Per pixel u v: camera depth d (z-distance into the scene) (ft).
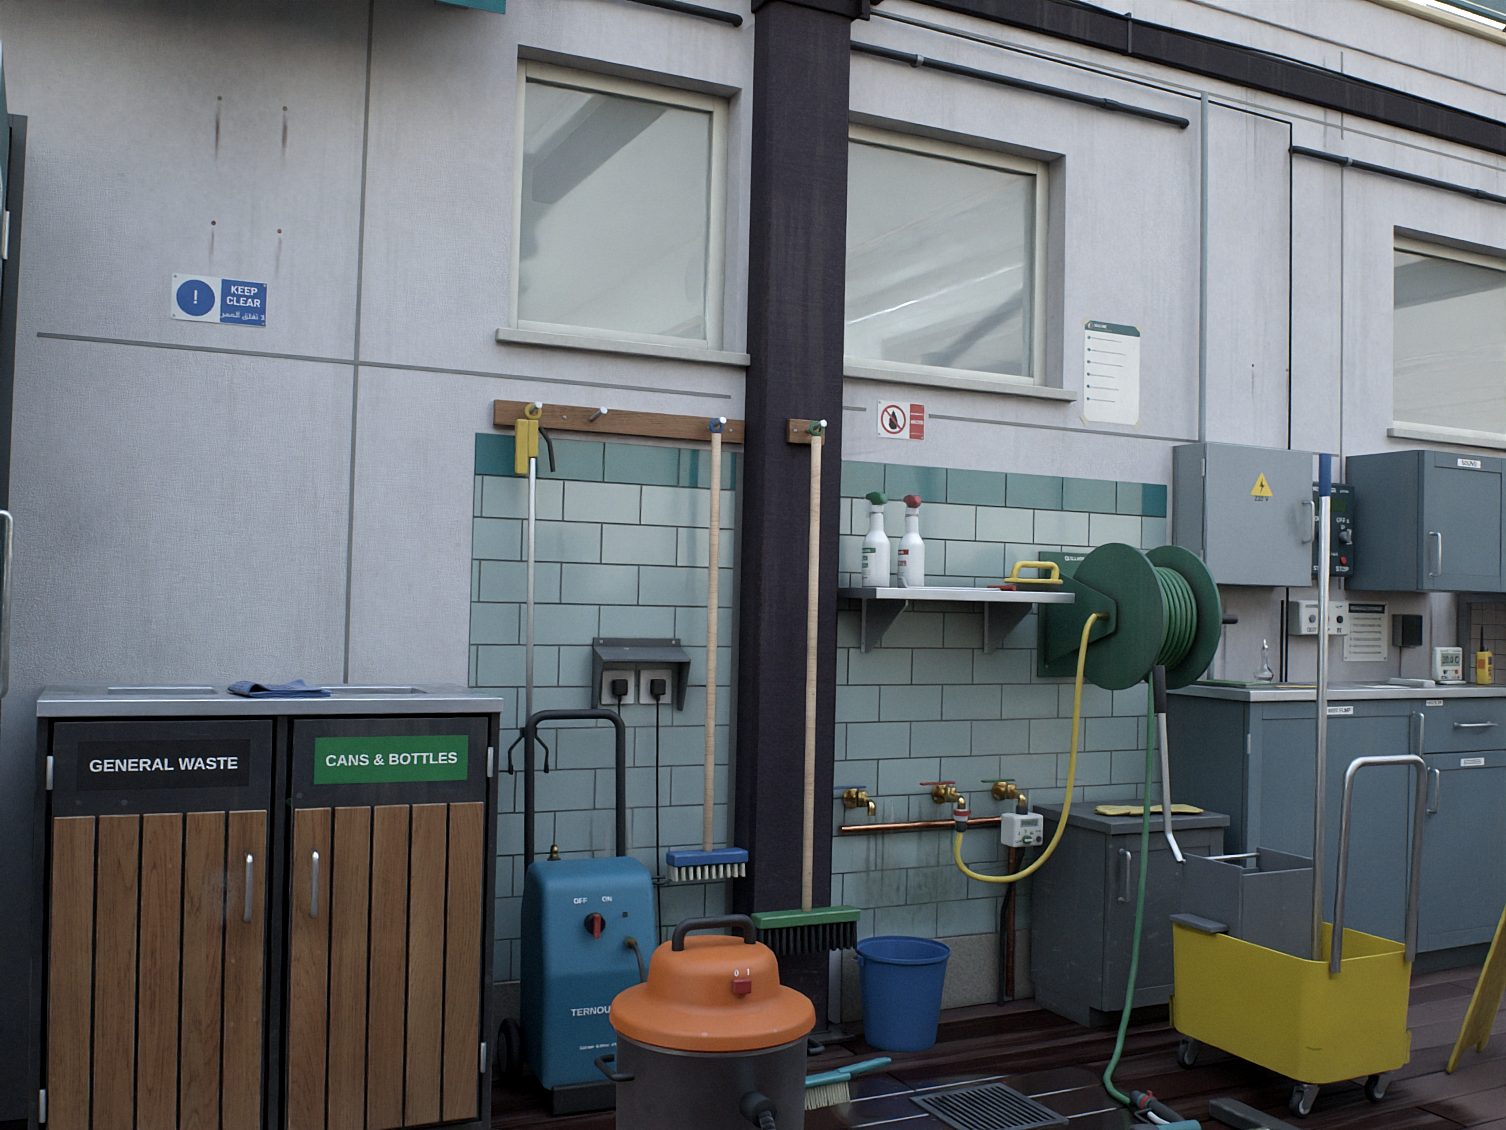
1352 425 14.733
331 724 8.666
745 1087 7.421
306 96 10.047
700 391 11.397
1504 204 15.926
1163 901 11.964
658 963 7.774
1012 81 12.703
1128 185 13.419
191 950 8.245
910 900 12.200
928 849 12.289
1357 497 14.510
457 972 8.950
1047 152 13.052
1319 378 14.524
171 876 8.203
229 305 9.793
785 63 11.415
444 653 10.443
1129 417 13.373
